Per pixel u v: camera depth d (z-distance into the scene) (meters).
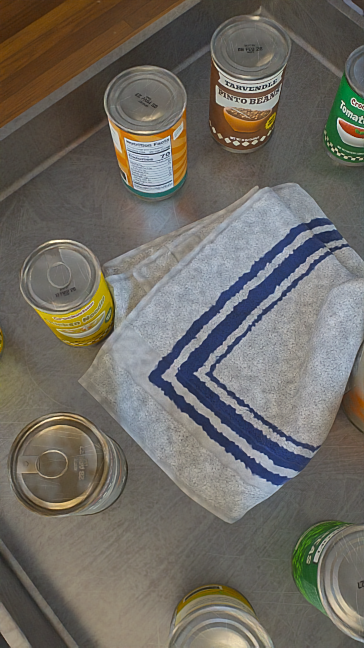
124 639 0.453
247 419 0.476
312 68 0.632
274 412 0.475
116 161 0.598
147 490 0.490
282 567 0.468
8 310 0.546
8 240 0.570
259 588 0.463
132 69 0.497
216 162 0.595
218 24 0.629
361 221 0.569
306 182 0.585
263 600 0.460
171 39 0.592
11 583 0.445
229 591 0.434
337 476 0.491
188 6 0.576
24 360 0.529
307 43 0.638
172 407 0.488
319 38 0.619
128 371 0.501
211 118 0.581
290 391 0.479
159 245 0.556
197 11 0.587
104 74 0.560
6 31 1.665
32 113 0.537
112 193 0.585
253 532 0.477
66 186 0.589
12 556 0.475
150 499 0.487
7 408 0.515
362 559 0.370
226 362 0.492
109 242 0.567
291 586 0.463
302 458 0.450
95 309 0.465
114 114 0.486
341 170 0.589
